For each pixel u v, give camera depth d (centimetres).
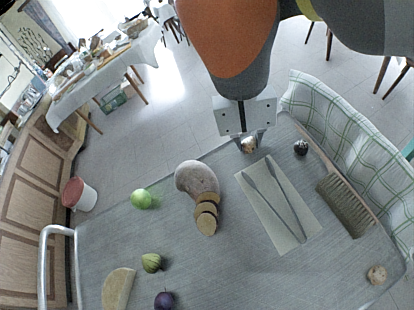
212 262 34.4
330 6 10.8
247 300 28.3
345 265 25.2
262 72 24.7
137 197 42.8
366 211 26.0
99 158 207.1
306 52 185.1
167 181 49.0
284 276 28.5
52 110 166.0
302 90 39.1
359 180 31.4
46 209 141.8
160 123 199.4
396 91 118.8
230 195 41.1
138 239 42.4
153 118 208.9
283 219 33.9
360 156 28.9
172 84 234.9
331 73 156.5
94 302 35.7
